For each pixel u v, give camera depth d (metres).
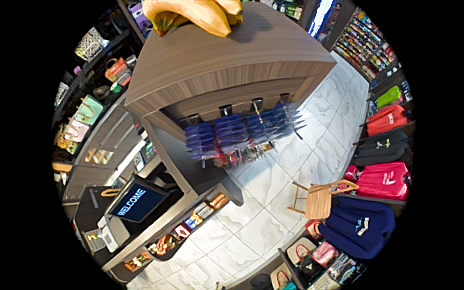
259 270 1.094
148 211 0.319
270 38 0.132
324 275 0.494
